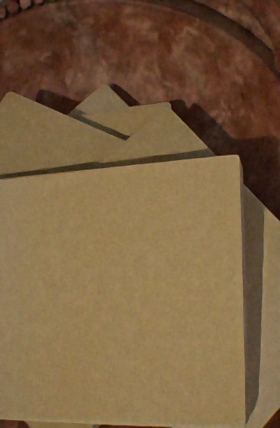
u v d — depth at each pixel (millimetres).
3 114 511
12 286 409
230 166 377
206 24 538
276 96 514
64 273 399
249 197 446
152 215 387
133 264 384
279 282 415
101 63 594
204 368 357
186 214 380
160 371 365
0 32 556
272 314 405
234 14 540
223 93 561
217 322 360
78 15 566
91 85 599
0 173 483
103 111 532
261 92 528
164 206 385
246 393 354
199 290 367
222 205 373
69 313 392
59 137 498
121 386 371
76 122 505
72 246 401
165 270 377
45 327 395
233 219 369
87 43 584
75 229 402
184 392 357
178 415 356
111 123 526
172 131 474
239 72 539
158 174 391
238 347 353
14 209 421
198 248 373
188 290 369
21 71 585
